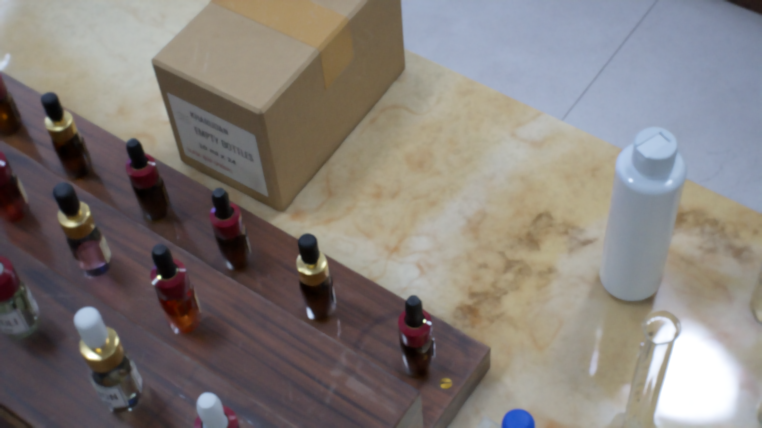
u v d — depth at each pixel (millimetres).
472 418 882
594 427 872
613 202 860
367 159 1041
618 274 909
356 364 801
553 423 876
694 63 2341
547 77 2341
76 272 861
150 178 934
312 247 839
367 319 905
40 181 916
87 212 814
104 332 655
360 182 1026
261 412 705
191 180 999
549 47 2391
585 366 903
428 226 993
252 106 911
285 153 968
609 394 888
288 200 1008
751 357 900
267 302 836
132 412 710
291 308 915
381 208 1007
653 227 852
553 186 1011
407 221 997
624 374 897
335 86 995
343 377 796
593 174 1017
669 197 827
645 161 812
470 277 959
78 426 706
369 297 917
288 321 825
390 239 987
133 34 1155
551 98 2306
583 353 910
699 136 2226
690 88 2301
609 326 924
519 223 989
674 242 969
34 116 1054
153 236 877
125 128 1080
